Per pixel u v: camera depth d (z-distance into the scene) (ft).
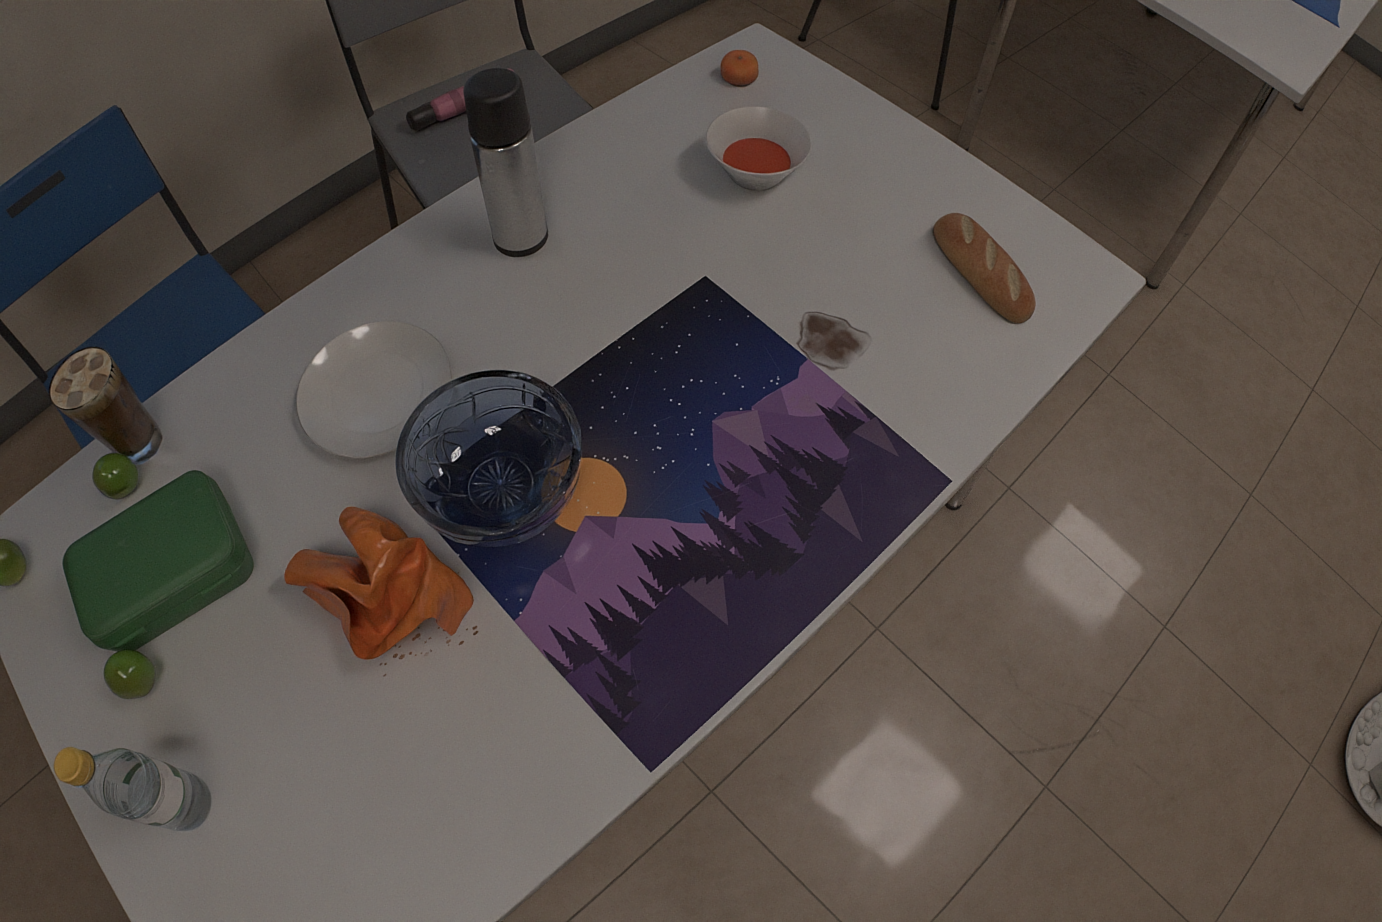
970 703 5.174
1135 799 4.839
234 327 4.694
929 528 5.761
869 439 3.315
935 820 4.828
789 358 3.497
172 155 5.715
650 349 3.514
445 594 2.799
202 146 5.861
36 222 4.032
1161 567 5.606
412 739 2.753
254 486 3.207
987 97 8.046
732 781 4.960
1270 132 8.071
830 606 2.993
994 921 4.523
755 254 3.775
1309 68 4.806
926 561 5.644
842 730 5.105
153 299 4.813
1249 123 5.216
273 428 3.335
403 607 2.894
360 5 5.009
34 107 4.647
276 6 5.515
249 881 2.498
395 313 3.615
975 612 5.467
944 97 8.015
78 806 2.576
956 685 5.233
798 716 5.150
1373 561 5.596
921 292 3.682
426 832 2.606
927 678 5.258
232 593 2.990
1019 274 3.554
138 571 2.764
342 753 2.722
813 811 4.869
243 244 6.766
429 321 3.592
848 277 3.717
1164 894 4.539
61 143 3.924
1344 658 5.230
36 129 4.757
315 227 7.117
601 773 2.712
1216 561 5.622
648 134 4.167
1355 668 5.189
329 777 2.681
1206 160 7.746
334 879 2.518
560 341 3.538
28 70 4.452
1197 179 7.590
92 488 3.195
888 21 8.661
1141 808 4.810
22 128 4.673
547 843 2.599
